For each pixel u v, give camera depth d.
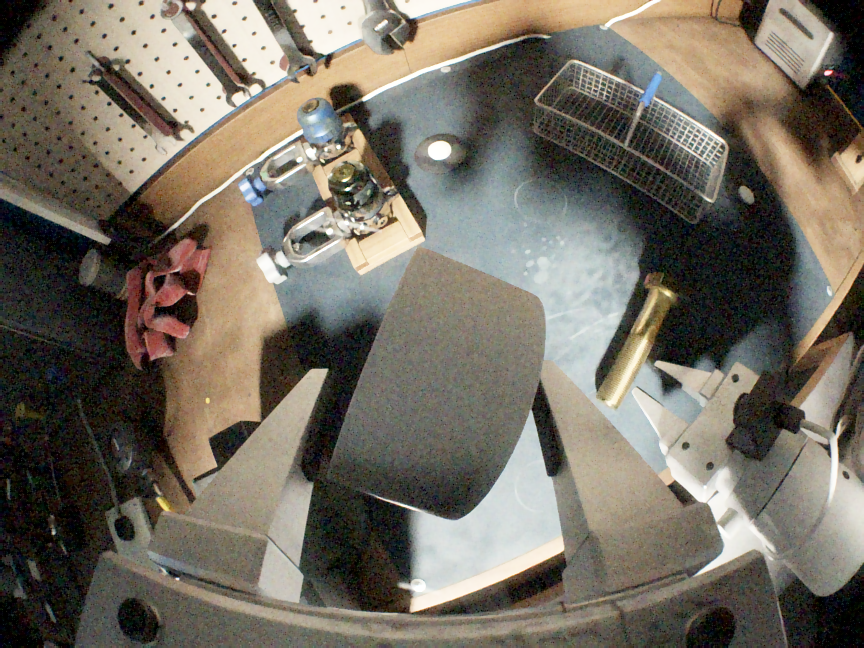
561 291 0.337
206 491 0.062
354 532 0.304
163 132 0.324
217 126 0.378
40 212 0.209
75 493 0.397
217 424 0.371
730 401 0.191
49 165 0.232
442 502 0.082
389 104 0.432
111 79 0.215
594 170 0.361
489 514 0.302
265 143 0.437
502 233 0.361
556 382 0.088
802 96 0.333
